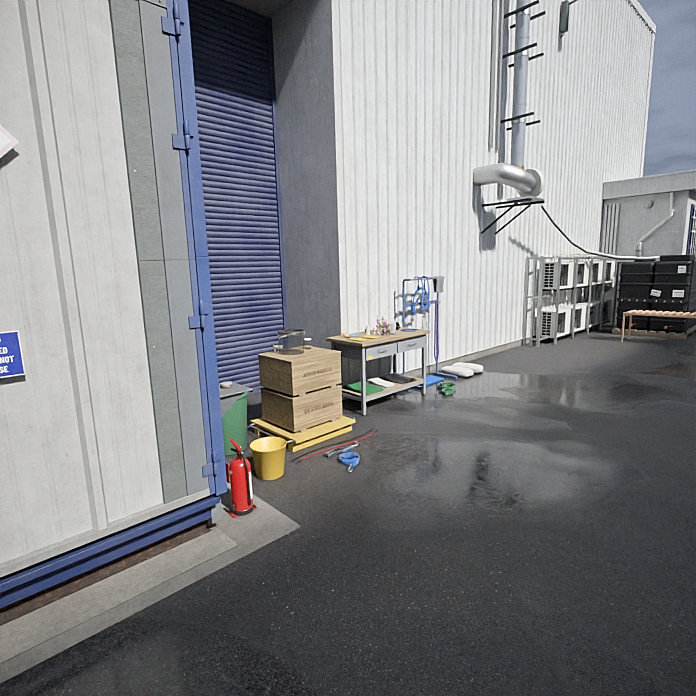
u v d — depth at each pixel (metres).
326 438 4.409
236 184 5.610
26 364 2.024
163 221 2.332
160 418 2.446
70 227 2.082
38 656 1.995
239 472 3.031
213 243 5.491
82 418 2.172
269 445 3.803
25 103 1.917
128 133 2.179
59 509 2.182
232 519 3.048
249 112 5.628
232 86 5.423
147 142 2.243
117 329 2.272
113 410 2.302
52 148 1.966
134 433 2.386
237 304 5.800
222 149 5.427
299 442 4.096
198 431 2.602
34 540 2.123
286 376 4.163
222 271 5.603
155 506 2.499
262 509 3.164
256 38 5.576
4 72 1.858
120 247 2.239
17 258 1.954
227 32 5.306
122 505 2.383
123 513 2.391
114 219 2.206
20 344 1.962
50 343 2.078
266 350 6.189
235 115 5.505
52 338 2.082
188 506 2.661
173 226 2.371
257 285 5.977
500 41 7.142
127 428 2.361
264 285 6.051
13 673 1.914
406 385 5.568
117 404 2.313
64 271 2.048
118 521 2.358
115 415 2.312
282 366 4.186
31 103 1.931
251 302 5.943
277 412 4.367
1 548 2.036
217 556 2.659
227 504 3.244
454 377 6.602
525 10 7.032
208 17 5.130
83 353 2.140
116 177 2.191
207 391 2.615
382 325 5.511
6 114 1.878
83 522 2.263
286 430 4.332
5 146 1.851
